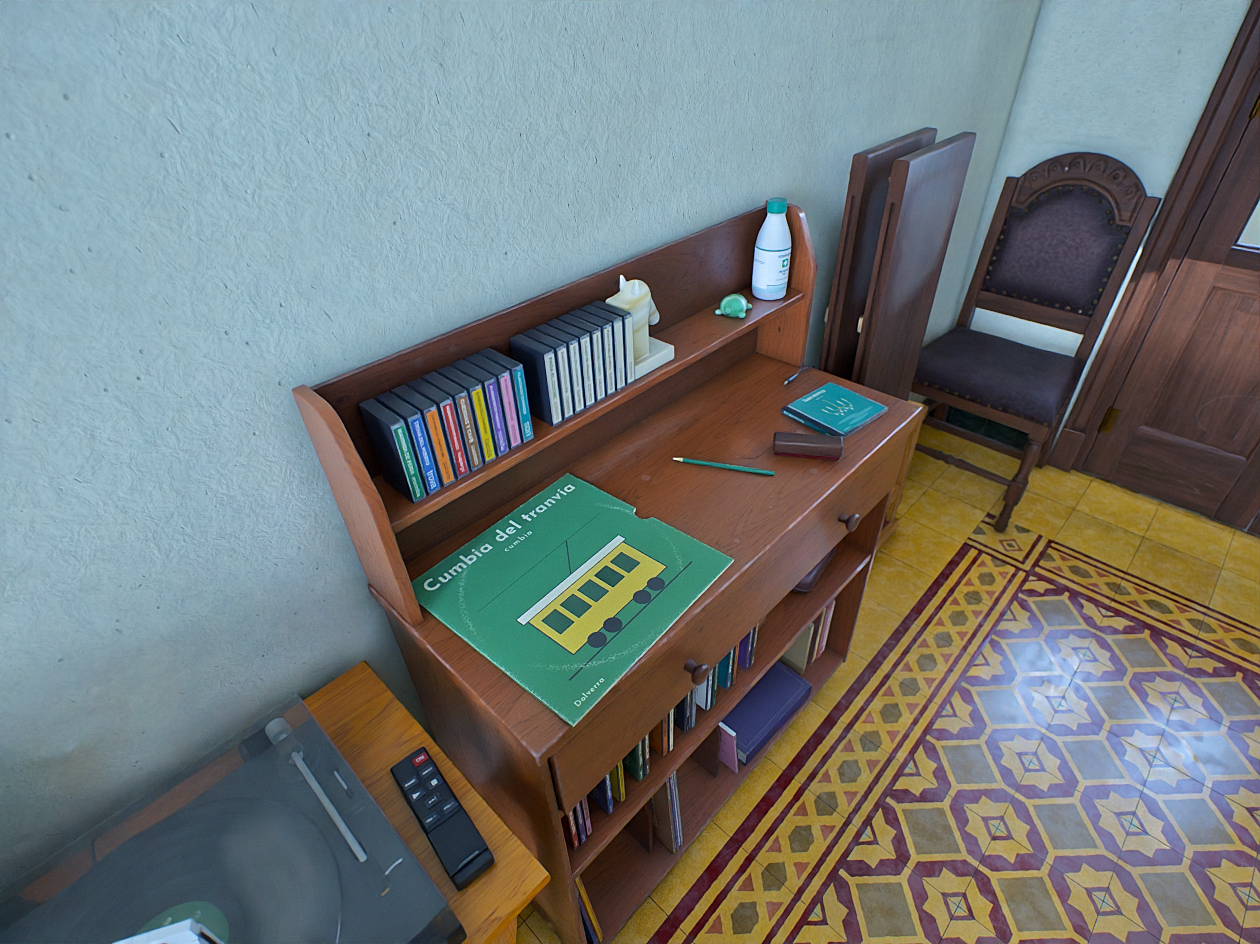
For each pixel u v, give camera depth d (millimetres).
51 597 636
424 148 722
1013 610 1813
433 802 751
